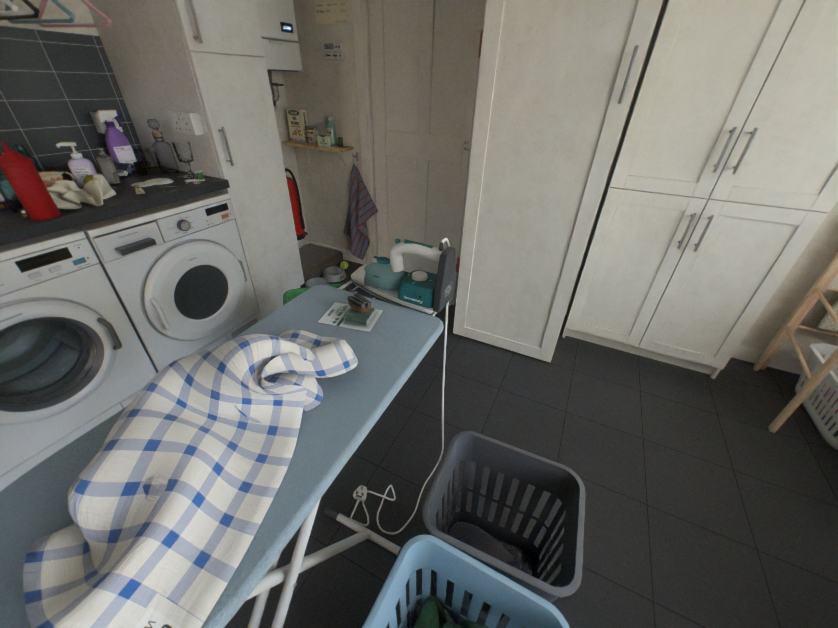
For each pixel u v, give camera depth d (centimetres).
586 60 137.3
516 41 143.9
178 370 53.9
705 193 163.3
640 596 116.5
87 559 38.4
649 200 173.9
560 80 143.7
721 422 177.3
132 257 150.0
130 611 34.7
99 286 143.6
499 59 149.3
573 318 220.8
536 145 158.6
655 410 182.6
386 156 261.2
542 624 78.8
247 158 186.6
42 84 155.9
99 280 143.0
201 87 157.7
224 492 45.3
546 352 207.3
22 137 154.6
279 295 233.4
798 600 117.3
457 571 86.3
